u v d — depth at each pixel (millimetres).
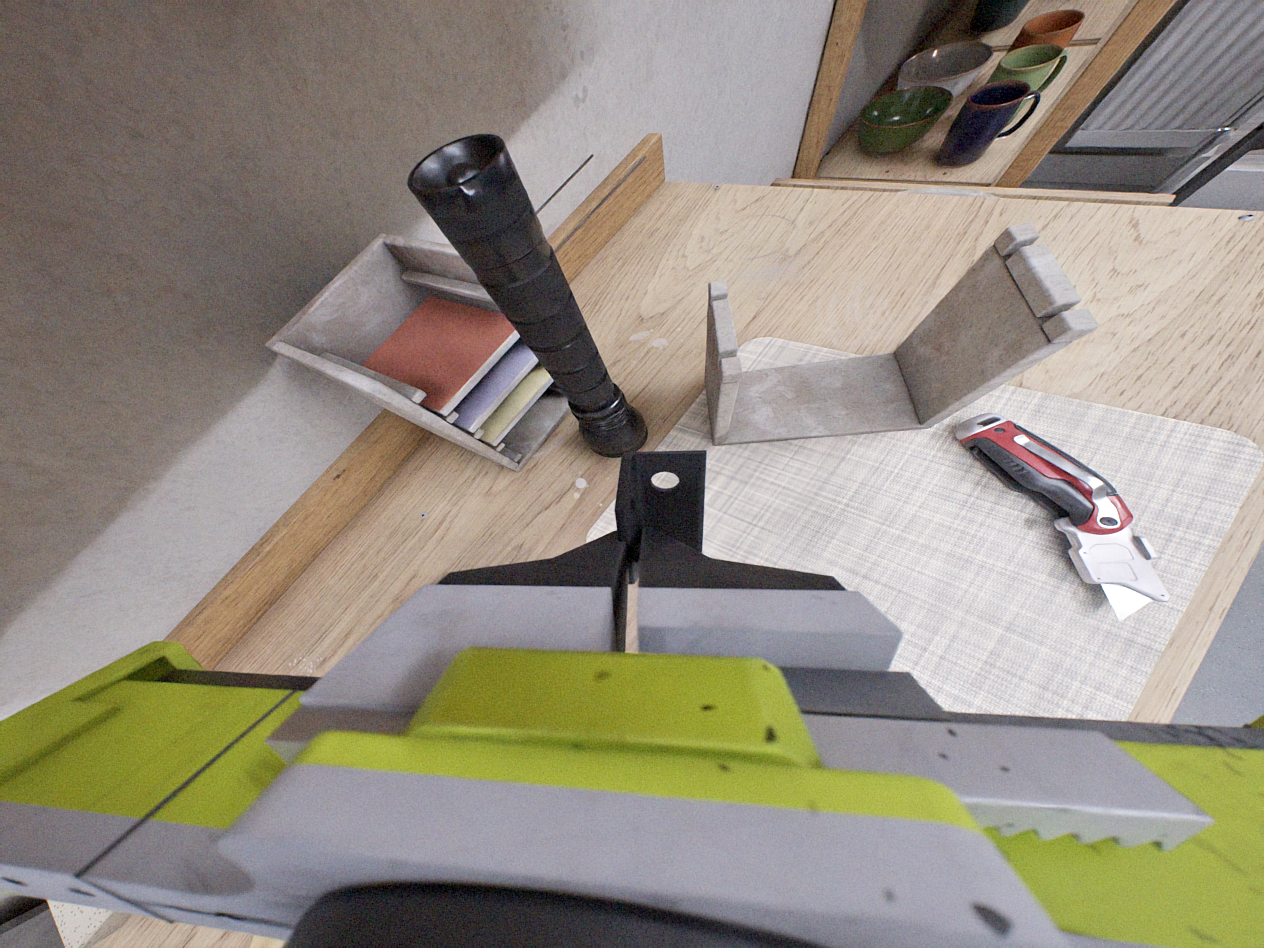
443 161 110
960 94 714
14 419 182
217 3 159
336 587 334
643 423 283
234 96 176
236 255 207
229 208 195
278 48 178
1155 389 230
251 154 190
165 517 253
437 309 258
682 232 385
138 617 277
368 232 248
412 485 355
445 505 336
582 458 317
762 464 273
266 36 173
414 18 207
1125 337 245
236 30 166
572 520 299
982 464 237
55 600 234
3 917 336
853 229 331
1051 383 246
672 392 318
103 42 146
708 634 53
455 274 223
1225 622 760
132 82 155
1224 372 224
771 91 505
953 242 301
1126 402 231
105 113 154
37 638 238
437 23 215
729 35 390
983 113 577
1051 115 503
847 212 340
